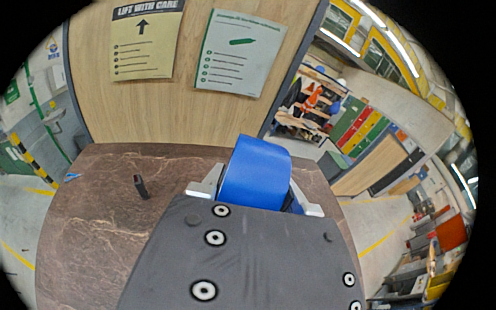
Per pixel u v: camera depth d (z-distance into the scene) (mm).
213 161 651
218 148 721
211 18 213
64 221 290
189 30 262
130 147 599
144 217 415
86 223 327
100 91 395
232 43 326
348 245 496
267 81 507
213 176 96
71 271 198
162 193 490
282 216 62
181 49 338
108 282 238
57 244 225
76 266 220
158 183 512
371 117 2129
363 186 1689
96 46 181
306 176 742
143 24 175
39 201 768
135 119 602
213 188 78
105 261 279
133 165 536
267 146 118
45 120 503
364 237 1572
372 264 1244
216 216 56
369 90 2120
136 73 373
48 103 507
